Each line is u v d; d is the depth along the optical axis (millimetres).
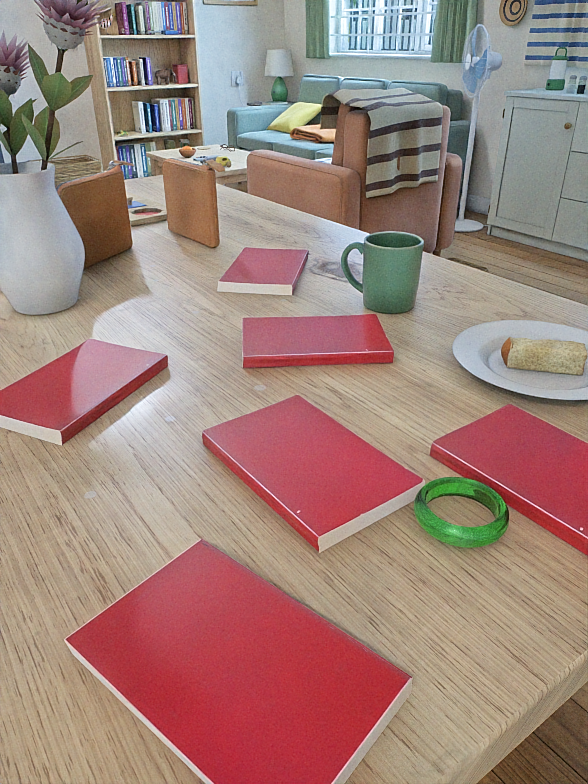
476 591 431
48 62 4565
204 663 365
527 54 3697
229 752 319
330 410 641
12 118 803
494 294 924
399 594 430
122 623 390
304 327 787
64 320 852
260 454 547
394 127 2623
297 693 348
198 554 442
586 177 3267
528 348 687
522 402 652
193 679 356
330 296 922
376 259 825
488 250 3621
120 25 4615
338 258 1079
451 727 347
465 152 4144
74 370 691
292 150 4428
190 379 702
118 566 454
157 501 518
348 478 518
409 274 830
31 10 4375
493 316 852
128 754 335
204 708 340
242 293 936
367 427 613
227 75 5392
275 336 763
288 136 4748
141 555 464
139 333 812
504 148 3610
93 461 567
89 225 1022
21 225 795
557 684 372
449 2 3994
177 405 652
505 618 411
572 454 545
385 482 513
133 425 619
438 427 612
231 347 773
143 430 611
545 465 530
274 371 717
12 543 476
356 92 2691
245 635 382
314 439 568
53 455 576
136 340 793
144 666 363
